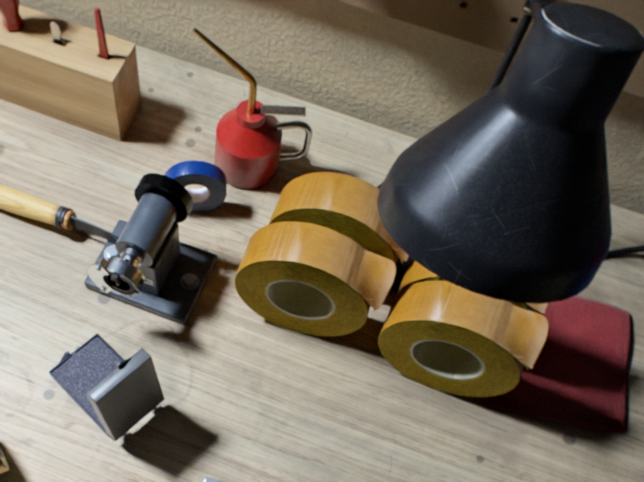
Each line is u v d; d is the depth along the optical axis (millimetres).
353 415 741
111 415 662
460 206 382
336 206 675
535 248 377
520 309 647
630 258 822
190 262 789
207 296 787
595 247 391
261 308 752
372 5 743
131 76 819
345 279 656
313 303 746
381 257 675
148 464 715
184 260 790
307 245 658
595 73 340
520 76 361
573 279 392
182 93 893
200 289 778
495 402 745
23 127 866
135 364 640
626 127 779
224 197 802
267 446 725
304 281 677
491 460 727
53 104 849
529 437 737
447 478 719
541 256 379
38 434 723
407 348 703
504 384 687
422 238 396
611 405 746
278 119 882
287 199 709
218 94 894
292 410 741
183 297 773
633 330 787
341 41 823
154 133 869
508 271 382
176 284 778
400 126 900
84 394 729
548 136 362
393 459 724
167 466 715
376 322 782
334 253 658
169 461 717
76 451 718
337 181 687
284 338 771
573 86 346
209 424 732
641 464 730
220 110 885
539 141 363
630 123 773
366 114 904
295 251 657
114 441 723
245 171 811
